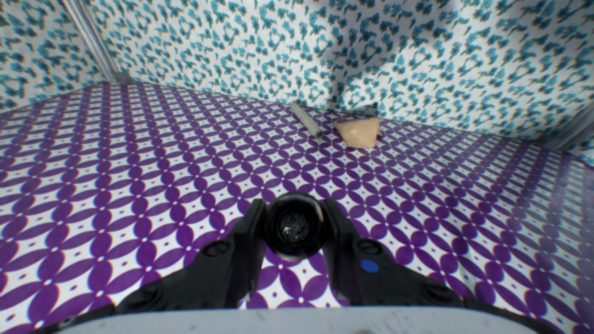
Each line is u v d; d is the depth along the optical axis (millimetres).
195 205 348
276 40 603
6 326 206
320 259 294
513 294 281
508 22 497
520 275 304
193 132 531
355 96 681
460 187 457
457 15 503
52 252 266
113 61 724
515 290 286
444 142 625
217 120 596
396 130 659
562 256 338
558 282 301
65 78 625
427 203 407
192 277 52
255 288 79
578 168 578
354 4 520
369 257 61
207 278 52
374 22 538
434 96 642
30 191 338
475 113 658
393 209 385
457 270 301
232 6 563
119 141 470
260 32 595
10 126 475
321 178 436
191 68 703
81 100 613
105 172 389
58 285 238
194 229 313
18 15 509
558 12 472
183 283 50
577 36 495
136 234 297
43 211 312
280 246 84
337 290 78
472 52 549
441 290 54
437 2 493
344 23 550
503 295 279
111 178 378
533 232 373
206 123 575
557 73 551
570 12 469
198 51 660
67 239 282
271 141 533
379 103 685
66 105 580
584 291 294
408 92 646
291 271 277
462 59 564
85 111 563
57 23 585
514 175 517
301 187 408
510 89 596
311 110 721
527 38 512
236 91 736
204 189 379
